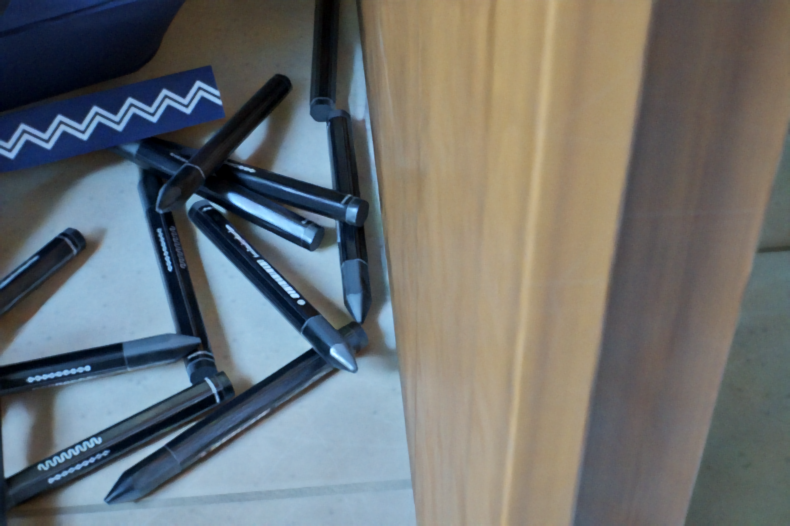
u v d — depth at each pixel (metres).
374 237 0.634
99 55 0.647
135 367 0.572
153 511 0.544
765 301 0.608
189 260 0.625
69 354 0.571
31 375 0.567
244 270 0.602
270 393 0.565
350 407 0.574
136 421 0.556
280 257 0.626
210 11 0.736
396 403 0.575
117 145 0.646
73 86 0.673
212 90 0.658
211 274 0.620
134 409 0.574
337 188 0.638
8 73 0.618
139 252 0.629
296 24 0.729
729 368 0.585
